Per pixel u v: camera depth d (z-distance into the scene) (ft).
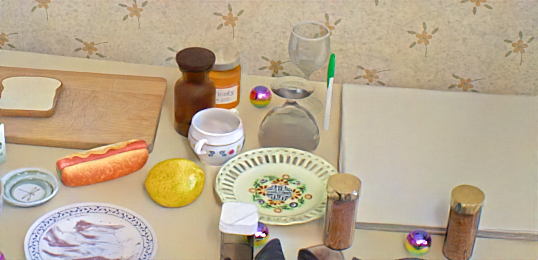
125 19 7.046
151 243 5.418
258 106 6.555
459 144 6.114
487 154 6.023
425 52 6.732
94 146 6.186
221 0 6.853
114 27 7.088
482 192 5.231
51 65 7.007
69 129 6.284
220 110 6.158
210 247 5.477
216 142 5.948
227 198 5.823
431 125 6.285
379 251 5.424
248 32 6.914
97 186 5.919
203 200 5.810
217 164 6.067
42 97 6.494
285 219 5.603
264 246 5.281
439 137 6.178
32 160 6.124
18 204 5.667
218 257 5.409
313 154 6.015
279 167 6.007
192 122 6.045
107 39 7.137
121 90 6.641
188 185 5.597
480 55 6.665
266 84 6.804
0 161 6.065
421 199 5.687
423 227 5.512
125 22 7.056
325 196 5.755
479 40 6.623
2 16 7.218
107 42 7.147
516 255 5.356
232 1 6.841
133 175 6.005
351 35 6.782
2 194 5.454
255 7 6.828
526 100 6.495
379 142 6.147
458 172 5.885
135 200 5.813
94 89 6.651
